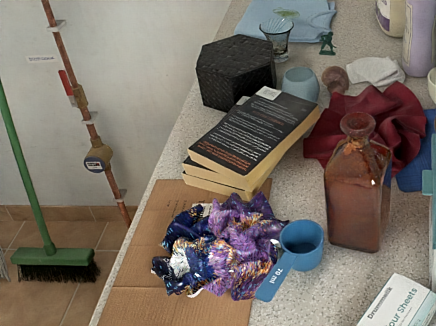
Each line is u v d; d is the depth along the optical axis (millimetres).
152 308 577
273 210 714
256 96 822
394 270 635
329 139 815
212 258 612
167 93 1521
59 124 1567
